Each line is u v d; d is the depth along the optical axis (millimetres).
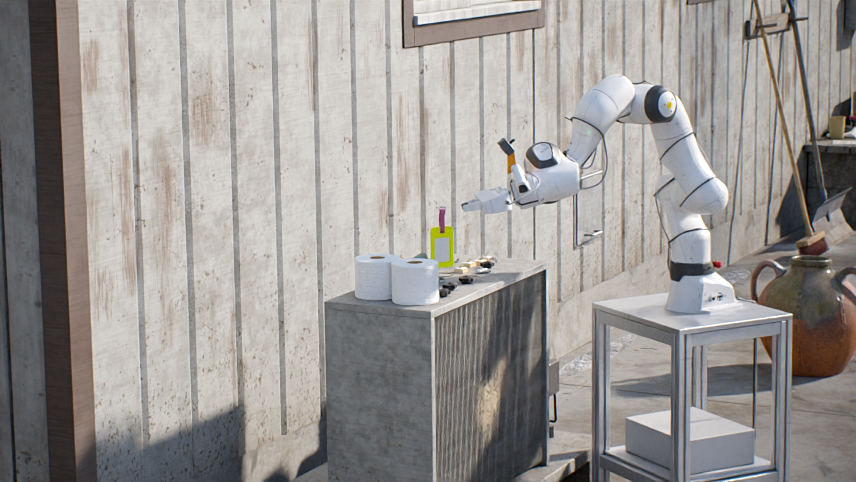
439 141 6290
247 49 5210
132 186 4777
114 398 4758
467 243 6526
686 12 8380
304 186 5527
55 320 4590
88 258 4629
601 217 7607
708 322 5189
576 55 7289
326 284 5676
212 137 5082
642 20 7918
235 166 5196
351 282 5812
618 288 7845
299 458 5601
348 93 5725
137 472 4866
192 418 5092
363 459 4862
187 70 4959
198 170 5032
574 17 7250
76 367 4603
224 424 5219
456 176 6418
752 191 9400
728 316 5260
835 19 10589
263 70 5290
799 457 5936
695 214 5361
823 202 9490
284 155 5417
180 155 4954
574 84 7288
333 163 5670
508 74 6755
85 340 4629
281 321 5465
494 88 6647
